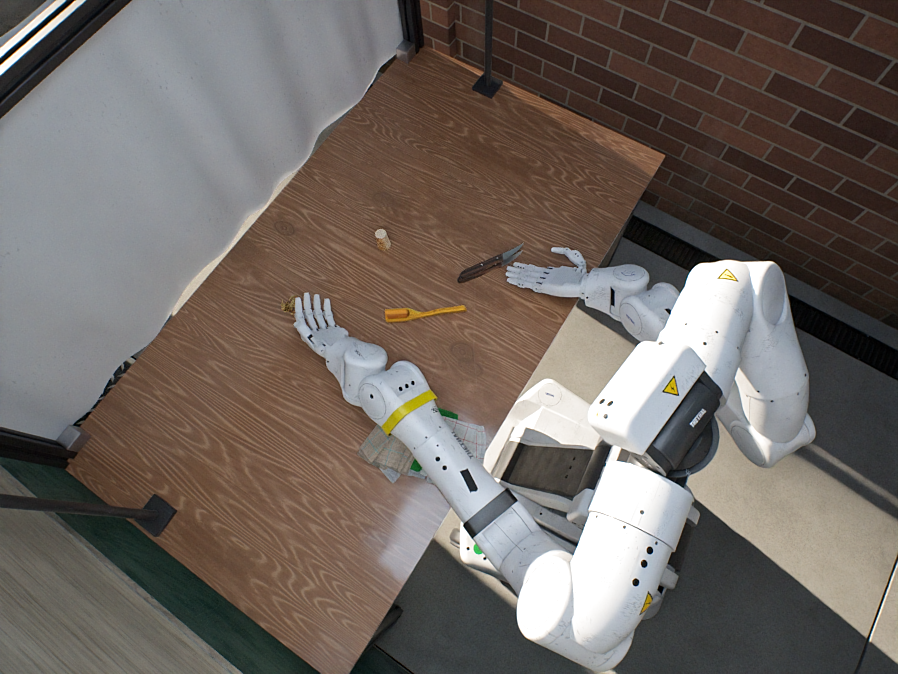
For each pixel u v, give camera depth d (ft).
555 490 3.855
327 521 3.567
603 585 1.899
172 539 3.555
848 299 6.568
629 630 1.913
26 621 2.416
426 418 3.036
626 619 1.886
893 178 5.007
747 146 5.636
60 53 2.404
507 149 4.556
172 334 4.065
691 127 5.841
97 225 3.231
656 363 1.964
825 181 5.445
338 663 3.277
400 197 4.423
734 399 2.900
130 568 3.586
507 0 5.834
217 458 3.732
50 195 2.881
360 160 4.563
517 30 6.091
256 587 3.439
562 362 6.505
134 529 4.263
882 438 6.075
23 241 2.846
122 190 3.263
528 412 5.129
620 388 2.010
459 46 6.803
